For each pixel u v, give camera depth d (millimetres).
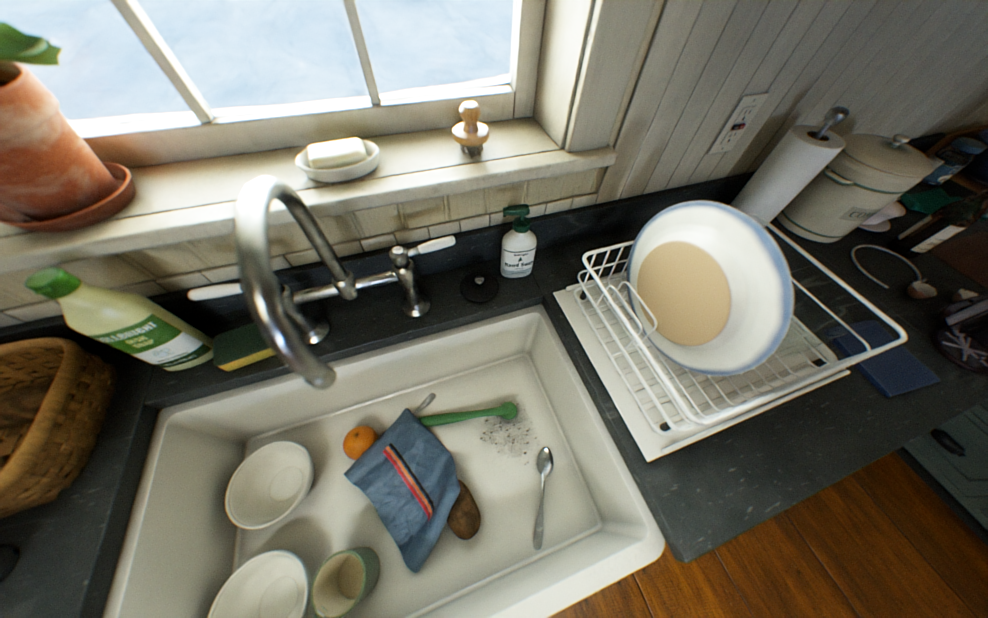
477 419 725
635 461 472
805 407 531
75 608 359
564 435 707
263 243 246
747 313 370
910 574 1117
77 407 440
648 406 509
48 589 367
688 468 469
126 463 447
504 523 612
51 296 362
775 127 687
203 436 572
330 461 663
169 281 494
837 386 556
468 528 566
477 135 494
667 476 462
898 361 584
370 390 696
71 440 423
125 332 428
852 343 603
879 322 643
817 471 473
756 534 1169
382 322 598
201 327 575
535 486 651
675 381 539
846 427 514
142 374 521
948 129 986
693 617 1030
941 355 602
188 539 492
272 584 542
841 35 550
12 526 400
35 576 373
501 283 665
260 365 538
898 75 686
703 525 428
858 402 540
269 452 629
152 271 481
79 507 414
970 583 1109
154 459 478
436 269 665
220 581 526
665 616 1030
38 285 350
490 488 645
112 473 437
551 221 666
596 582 414
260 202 262
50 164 349
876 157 635
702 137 636
